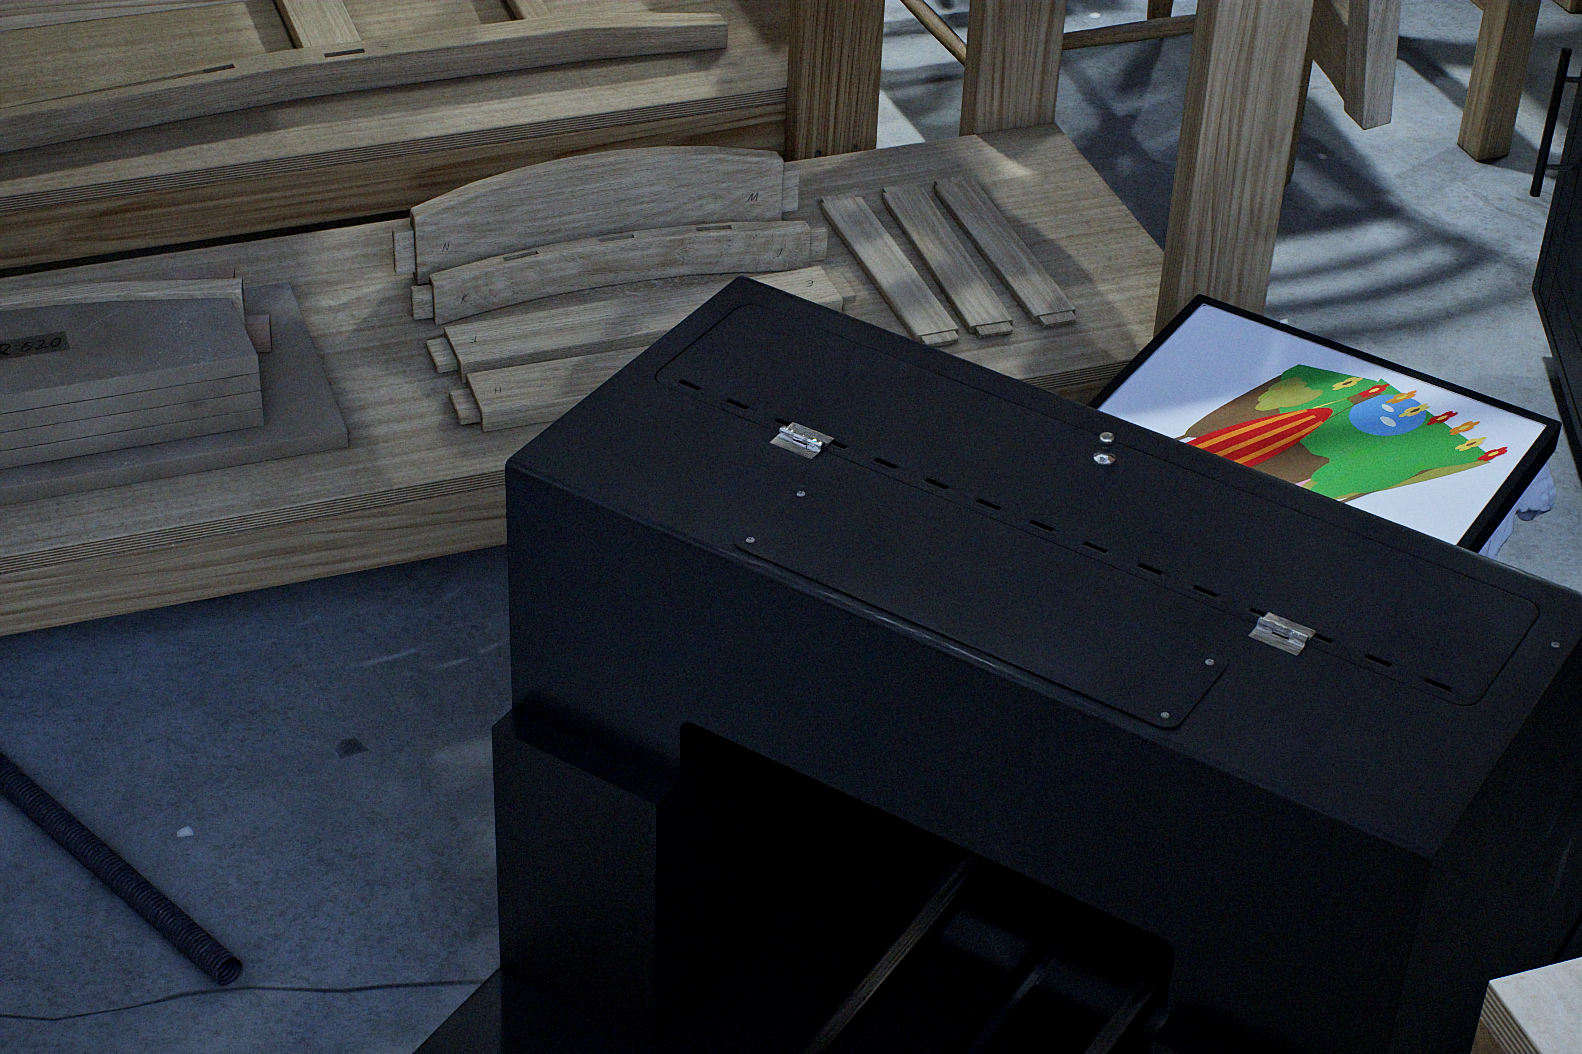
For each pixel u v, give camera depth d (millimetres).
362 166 2846
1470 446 2240
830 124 2959
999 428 1893
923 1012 2076
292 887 2300
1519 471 2213
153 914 2243
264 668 2510
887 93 3369
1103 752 1682
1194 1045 1748
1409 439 2245
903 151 2865
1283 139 2447
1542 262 2909
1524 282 3093
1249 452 2223
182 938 2223
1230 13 2351
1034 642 1717
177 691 2482
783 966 2106
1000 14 2826
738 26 3061
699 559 1789
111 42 2980
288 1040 2171
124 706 2464
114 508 2355
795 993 2085
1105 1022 2075
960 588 1755
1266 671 1706
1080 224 2768
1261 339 2350
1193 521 1821
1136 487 1847
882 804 1811
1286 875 1652
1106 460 1863
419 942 2257
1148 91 3397
